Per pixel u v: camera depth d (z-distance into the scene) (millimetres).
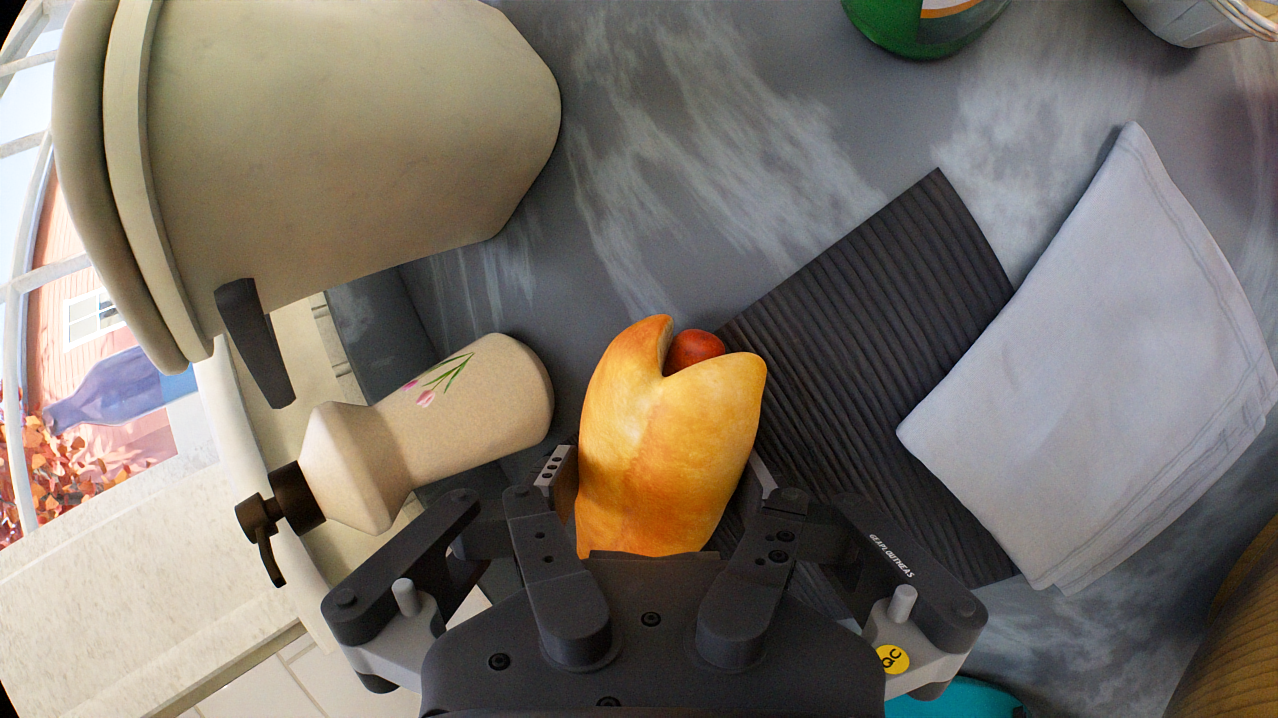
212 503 128
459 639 52
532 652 52
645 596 68
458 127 110
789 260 126
